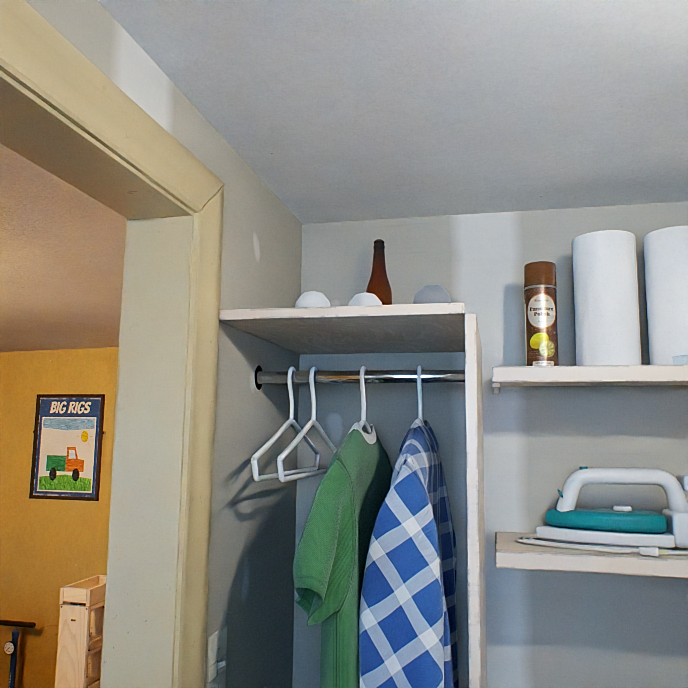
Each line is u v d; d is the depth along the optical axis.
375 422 1.566
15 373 3.992
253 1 0.813
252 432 1.305
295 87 1.014
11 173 1.344
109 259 1.992
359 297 1.305
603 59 0.928
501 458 1.493
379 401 1.570
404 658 0.959
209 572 1.100
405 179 1.373
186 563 0.999
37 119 0.739
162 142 0.935
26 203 1.515
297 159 1.280
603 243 1.332
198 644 1.022
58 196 1.474
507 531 1.470
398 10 0.827
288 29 0.868
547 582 1.438
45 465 3.857
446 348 1.480
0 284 2.294
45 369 3.951
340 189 1.434
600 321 1.315
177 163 0.982
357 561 1.043
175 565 0.987
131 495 1.017
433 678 0.945
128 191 0.957
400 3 0.813
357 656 1.012
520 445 1.488
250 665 1.273
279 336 1.328
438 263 1.584
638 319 1.333
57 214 1.591
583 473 1.321
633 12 0.825
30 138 0.787
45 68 0.699
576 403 1.474
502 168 1.311
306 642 1.532
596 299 1.325
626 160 1.266
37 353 3.977
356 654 1.011
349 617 1.007
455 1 0.808
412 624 0.963
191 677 1.003
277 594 1.435
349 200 1.501
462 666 1.452
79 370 3.900
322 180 1.384
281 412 1.484
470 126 1.134
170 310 1.045
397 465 1.058
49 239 1.788
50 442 3.870
